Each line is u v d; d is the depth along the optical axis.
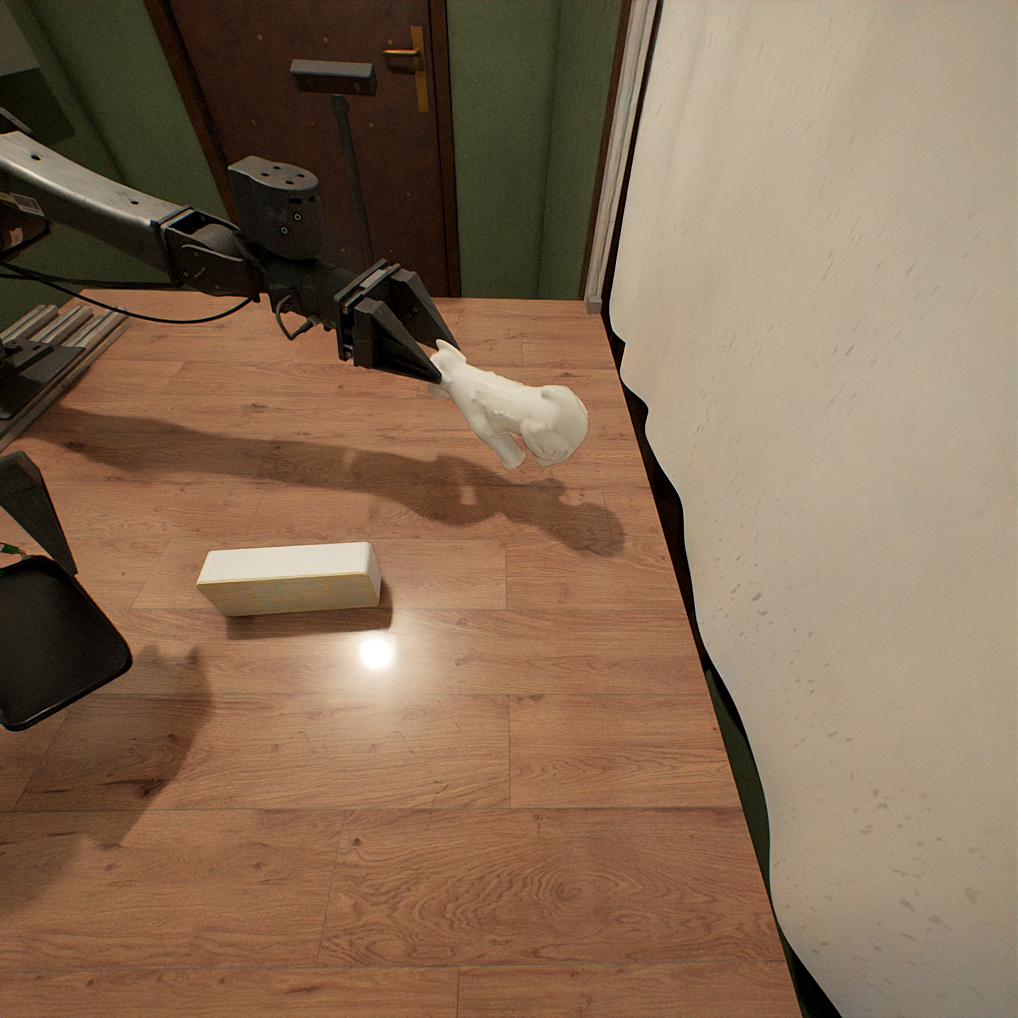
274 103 1.650
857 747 0.294
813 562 0.339
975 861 0.210
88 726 0.421
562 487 0.631
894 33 0.272
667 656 0.480
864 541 0.298
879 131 0.279
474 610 0.507
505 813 0.387
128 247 0.459
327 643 0.478
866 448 0.292
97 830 0.372
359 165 1.803
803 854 0.330
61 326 0.803
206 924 0.338
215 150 1.710
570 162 1.362
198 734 0.419
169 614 0.494
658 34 0.651
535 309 0.955
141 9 1.439
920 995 0.248
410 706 0.440
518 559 0.552
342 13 1.486
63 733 0.417
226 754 0.409
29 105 1.410
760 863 0.455
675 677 0.466
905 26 0.264
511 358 0.833
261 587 0.453
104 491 0.603
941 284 0.245
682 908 0.351
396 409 0.730
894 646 0.279
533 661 0.472
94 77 1.553
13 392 0.672
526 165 1.798
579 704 0.446
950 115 0.235
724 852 0.374
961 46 0.230
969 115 0.227
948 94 0.236
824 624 0.336
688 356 0.570
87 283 0.487
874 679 0.291
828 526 0.324
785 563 0.366
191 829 0.374
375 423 0.706
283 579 0.446
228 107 1.653
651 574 0.544
